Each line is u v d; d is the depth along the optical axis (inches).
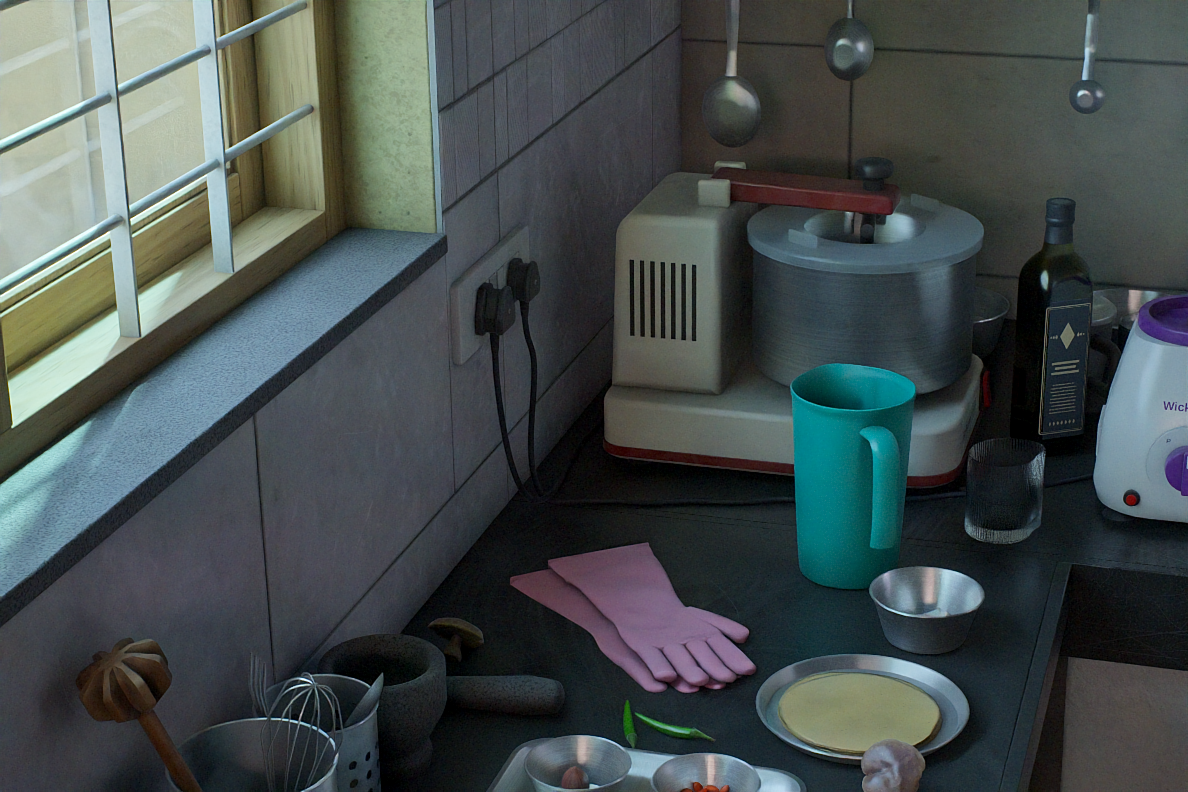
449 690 79.07
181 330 74.00
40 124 64.87
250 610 71.60
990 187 115.53
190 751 64.77
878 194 96.33
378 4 83.07
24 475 63.97
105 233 69.03
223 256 77.35
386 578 83.08
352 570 79.73
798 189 97.10
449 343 87.33
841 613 86.15
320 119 83.33
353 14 83.51
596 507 95.86
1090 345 102.33
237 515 70.00
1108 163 113.28
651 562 89.21
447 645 82.70
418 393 84.50
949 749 76.44
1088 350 98.62
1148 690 92.34
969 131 114.81
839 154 117.28
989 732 77.47
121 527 62.70
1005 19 112.23
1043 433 99.37
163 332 72.78
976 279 117.50
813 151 117.64
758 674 81.66
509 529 93.89
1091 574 90.00
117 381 70.09
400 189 85.52
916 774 72.78
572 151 100.60
